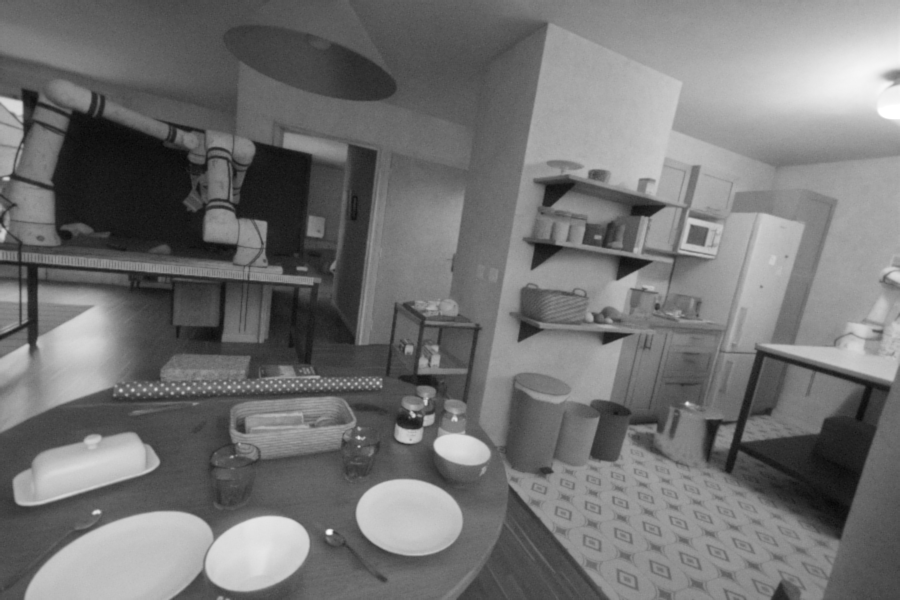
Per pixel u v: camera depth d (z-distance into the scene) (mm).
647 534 1988
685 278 3768
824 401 3735
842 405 3625
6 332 2749
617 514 2107
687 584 1715
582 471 2470
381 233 4219
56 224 3075
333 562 646
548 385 2320
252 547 609
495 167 2572
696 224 3335
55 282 5081
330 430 916
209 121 5462
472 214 2814
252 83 3505
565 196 2445
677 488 2450
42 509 672
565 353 2704
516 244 2374
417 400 1054
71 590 541
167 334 3792
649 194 2431
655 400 3279
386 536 705
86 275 5265
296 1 727
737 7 1853
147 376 2873
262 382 1180
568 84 2297
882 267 3462
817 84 2437
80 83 4894
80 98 2147
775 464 2510
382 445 1008
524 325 2462
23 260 2049
